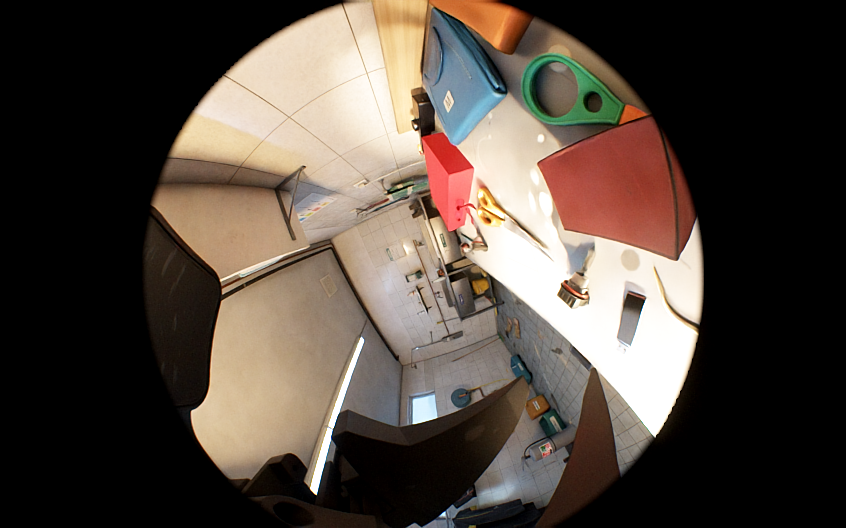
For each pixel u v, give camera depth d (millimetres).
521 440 1276
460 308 2525
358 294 2925
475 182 270
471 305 2526
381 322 3168
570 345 991
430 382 2956
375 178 854
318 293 1859
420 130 304
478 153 206
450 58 78
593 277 94
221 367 420
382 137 446
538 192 131
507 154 146
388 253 2683
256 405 535
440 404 2403
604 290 83
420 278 2874
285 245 420
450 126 191
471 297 2475
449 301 3051
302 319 1433
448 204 337
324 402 1181
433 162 296
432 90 160
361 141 418
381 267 2766
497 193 215
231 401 368
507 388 51
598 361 91
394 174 920
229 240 208
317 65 84
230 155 129
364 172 698
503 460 1121
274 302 1131
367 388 2001
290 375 986
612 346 74
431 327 3267
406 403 2624
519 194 165
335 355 1720
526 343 1976
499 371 2573
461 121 155
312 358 1344
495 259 330
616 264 66
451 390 2613
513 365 2477
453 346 3505
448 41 55
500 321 3013
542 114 64
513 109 92
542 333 1480
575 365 917
